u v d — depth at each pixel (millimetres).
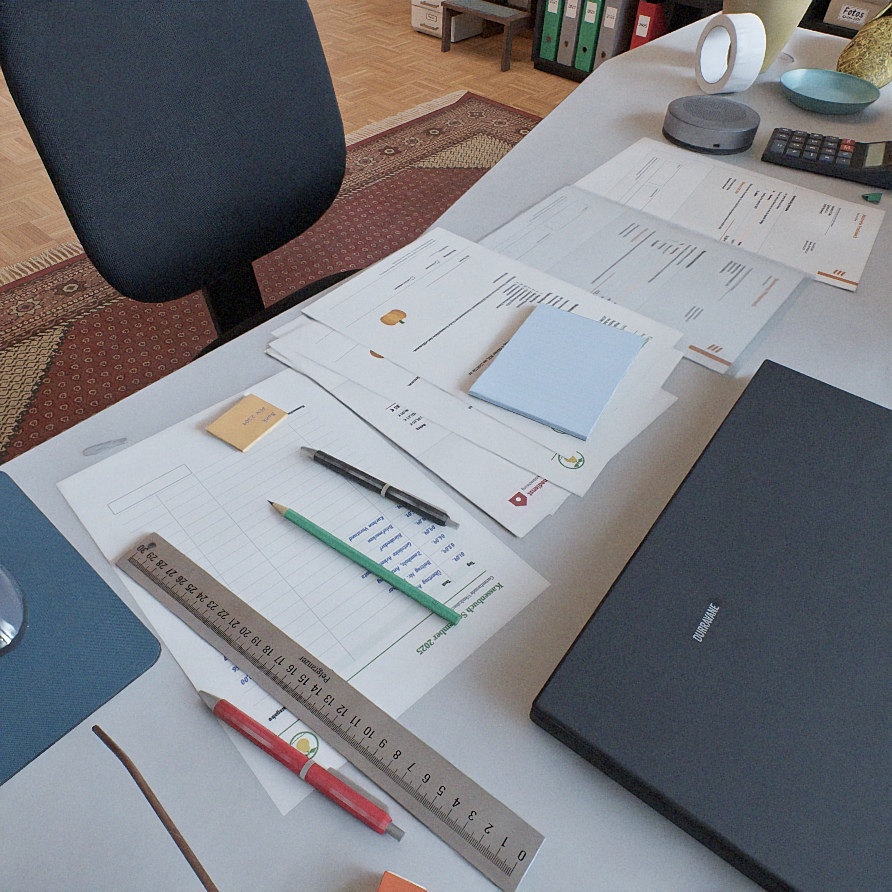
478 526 489
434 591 452
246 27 913
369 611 440
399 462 529
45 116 752
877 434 533
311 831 352
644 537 459
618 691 384
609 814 362
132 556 459
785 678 392
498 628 434
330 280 1129
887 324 676
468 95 3061
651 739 366
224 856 344
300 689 400
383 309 661
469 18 3558
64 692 395
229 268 1034
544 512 498
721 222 804
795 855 330
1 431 1561
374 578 457
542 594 453
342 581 455
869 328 670
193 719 390
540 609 445
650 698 382
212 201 954
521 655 423
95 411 1615
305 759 368
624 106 1047
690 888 340
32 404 1625
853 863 329
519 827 354
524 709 400
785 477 499
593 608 447
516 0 3627
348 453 534
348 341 627
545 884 340
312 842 349
